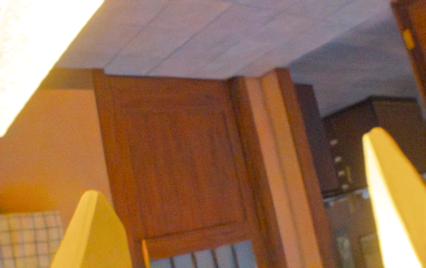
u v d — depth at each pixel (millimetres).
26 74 233
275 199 2967
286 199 3023
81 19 193
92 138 2361
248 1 2115
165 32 2256
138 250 2390
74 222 76
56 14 184
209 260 3713
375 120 4357
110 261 79
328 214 7863
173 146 2727
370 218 8522
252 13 2244
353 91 4144
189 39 2396
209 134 2908
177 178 2677
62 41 208
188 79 2927
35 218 1988
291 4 2227
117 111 2565
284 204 3000
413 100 4896
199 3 2042
